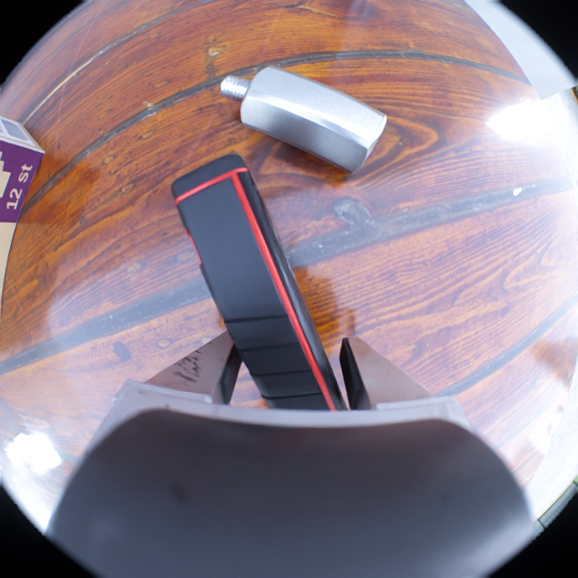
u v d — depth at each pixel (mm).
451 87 107
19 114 91
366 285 123
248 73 106
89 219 115
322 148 94
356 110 81
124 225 116
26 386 131
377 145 114
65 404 132
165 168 113
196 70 104
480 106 108
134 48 96
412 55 103
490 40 93
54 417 135
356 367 86
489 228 120
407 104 110
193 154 112
